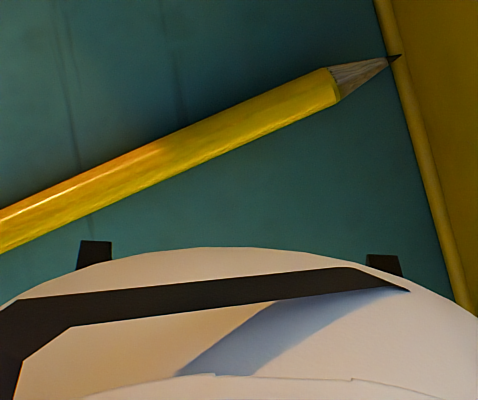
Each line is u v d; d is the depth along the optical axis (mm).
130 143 241
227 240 253
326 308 136
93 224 243
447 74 231
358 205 261
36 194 234
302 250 260
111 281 140
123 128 240
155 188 245
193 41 240
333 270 142
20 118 233
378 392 100
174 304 115
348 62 251
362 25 250
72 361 127
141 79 239
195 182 248
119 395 98
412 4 234
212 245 253
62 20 230
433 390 128
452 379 132
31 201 233
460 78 226
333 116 254
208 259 144
